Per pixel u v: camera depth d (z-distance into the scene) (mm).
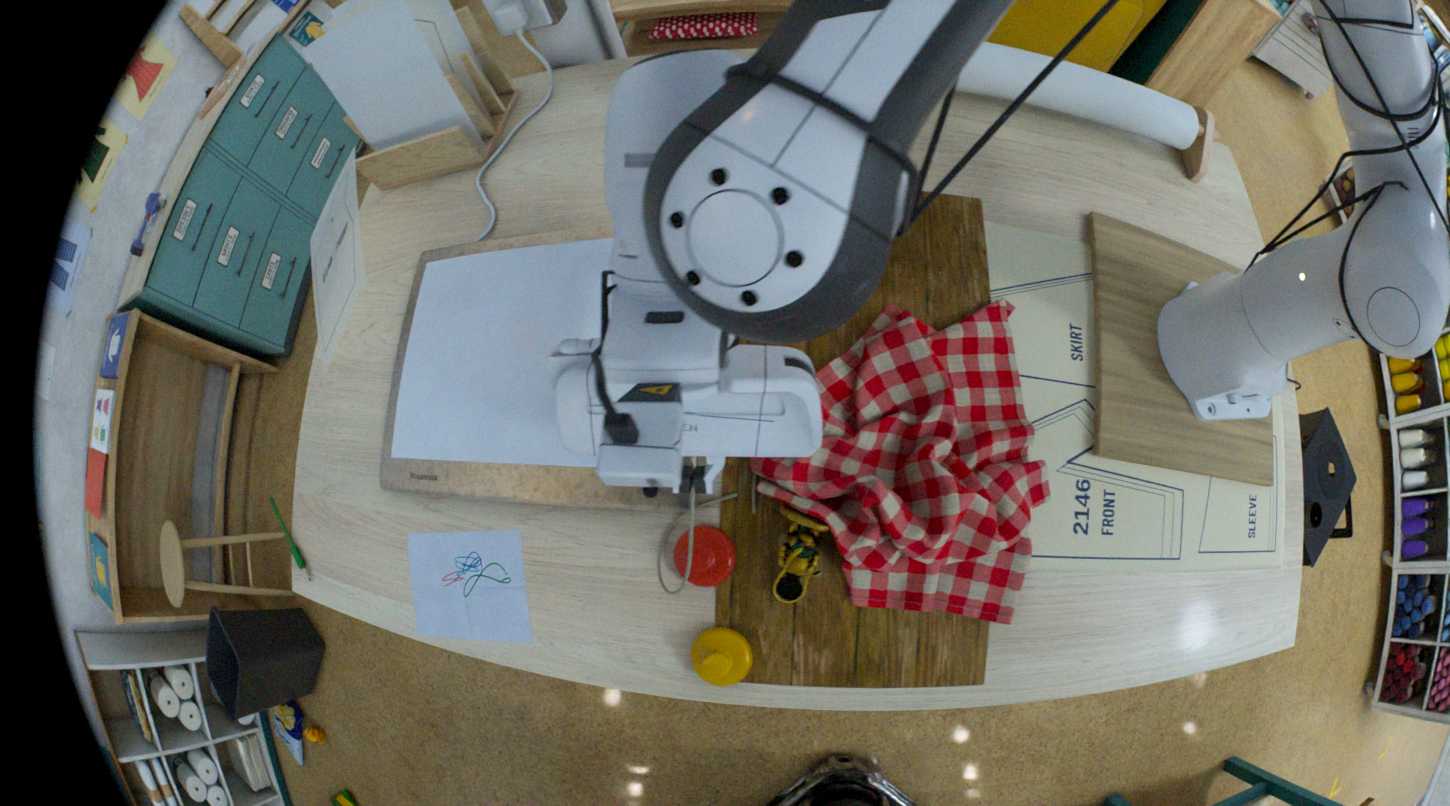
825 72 135
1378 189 175
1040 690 470
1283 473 509
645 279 271
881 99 139
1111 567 491
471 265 515
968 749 1280
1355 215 206
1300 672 1288
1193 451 498
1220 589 486
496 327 503
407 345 499
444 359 496
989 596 481
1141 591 486
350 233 468
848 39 129
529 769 1239
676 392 244
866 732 1290
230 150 772
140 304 573
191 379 1073
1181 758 1253
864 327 527
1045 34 1333
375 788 1172
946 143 571
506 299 508
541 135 572
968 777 1264
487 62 501
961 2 118
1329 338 291
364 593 470
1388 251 163
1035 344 529
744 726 1289
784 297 172
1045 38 1352
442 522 488
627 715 1285
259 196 1034
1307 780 1186
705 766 1265
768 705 467
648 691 466
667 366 255
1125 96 496
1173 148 590
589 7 532
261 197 1048
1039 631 480
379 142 492
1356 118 154
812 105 140
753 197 152
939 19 123
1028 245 549
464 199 556
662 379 259
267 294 1228
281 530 1328
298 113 1080
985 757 1275
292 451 1383
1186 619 480
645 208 179
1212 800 1211
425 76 410
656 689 467
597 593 481
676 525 494
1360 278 195
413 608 471
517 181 559
